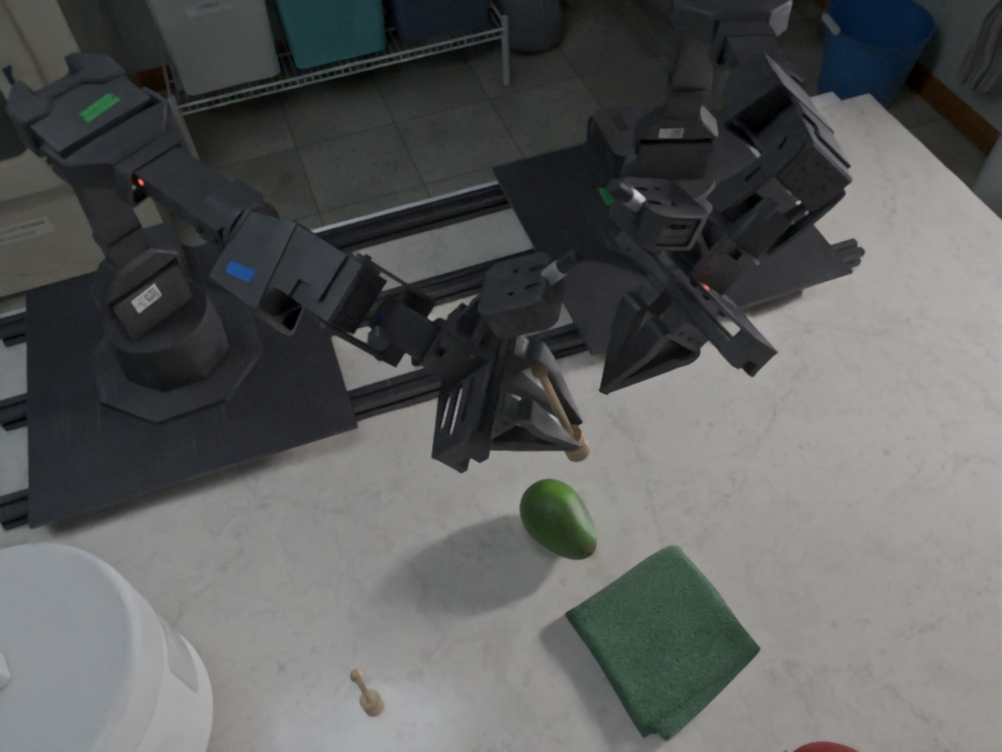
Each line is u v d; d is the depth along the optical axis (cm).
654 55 271.1
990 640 85.4
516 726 82.2
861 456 98.8
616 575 91.1
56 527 97.1
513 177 125.0
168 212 228.5
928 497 95.3
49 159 66.6
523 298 51.9
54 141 66.3
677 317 58.6
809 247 114.3
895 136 133.1
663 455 99.9
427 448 101.7
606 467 99.2
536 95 260.6
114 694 64.2
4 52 166.3
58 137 66.5
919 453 98.7
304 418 100.5
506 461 100.2
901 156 130.2
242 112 261.1
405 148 247.6
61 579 70.0
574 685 84.3
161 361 98.4
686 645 85.0
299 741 82.1
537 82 264.6
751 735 80.9
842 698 82.6
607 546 93.2
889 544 92.1
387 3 247.7
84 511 94.3
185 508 98.0
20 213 198.2
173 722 72.0
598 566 91.8
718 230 55.8
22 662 65.9
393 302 58.7
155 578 92.9
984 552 91.1
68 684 64.8
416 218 121.4
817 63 265.4
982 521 93.2
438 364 59.0
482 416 57.9
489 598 90.1
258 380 104.2
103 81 69.5
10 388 109.5
